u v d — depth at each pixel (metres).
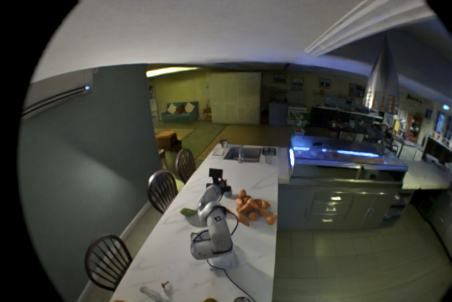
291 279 1.582
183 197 1.473
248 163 2.061
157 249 0.954
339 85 6.143
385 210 1.844
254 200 1.352
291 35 0.639
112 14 0.204
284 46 0.923
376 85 0.528
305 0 0.274
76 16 0.120
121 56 0.663
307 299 1.337
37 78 0.244
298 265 1.743
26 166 0.498
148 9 0.257
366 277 1.428
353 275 1.500
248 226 1.193
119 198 1.855
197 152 4.483
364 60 0.874
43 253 0.522
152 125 2.530
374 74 0.529
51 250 0.643
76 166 1.155
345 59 0.910
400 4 0.125
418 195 2.247
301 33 0.585
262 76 6.493
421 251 1.461
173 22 0.400
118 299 0.523
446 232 1.319
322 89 6.298
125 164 1.980
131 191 2.112
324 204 1.909
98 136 1.457
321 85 6.286
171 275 0.801
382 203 1.797
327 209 1.907
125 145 1.955
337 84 6.141
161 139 4.354
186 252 0.970
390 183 1.619
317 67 5.010
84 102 1.161
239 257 0.968
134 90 1.957
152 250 0.938
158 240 1.023
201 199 0.757
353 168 1.628
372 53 0.834
